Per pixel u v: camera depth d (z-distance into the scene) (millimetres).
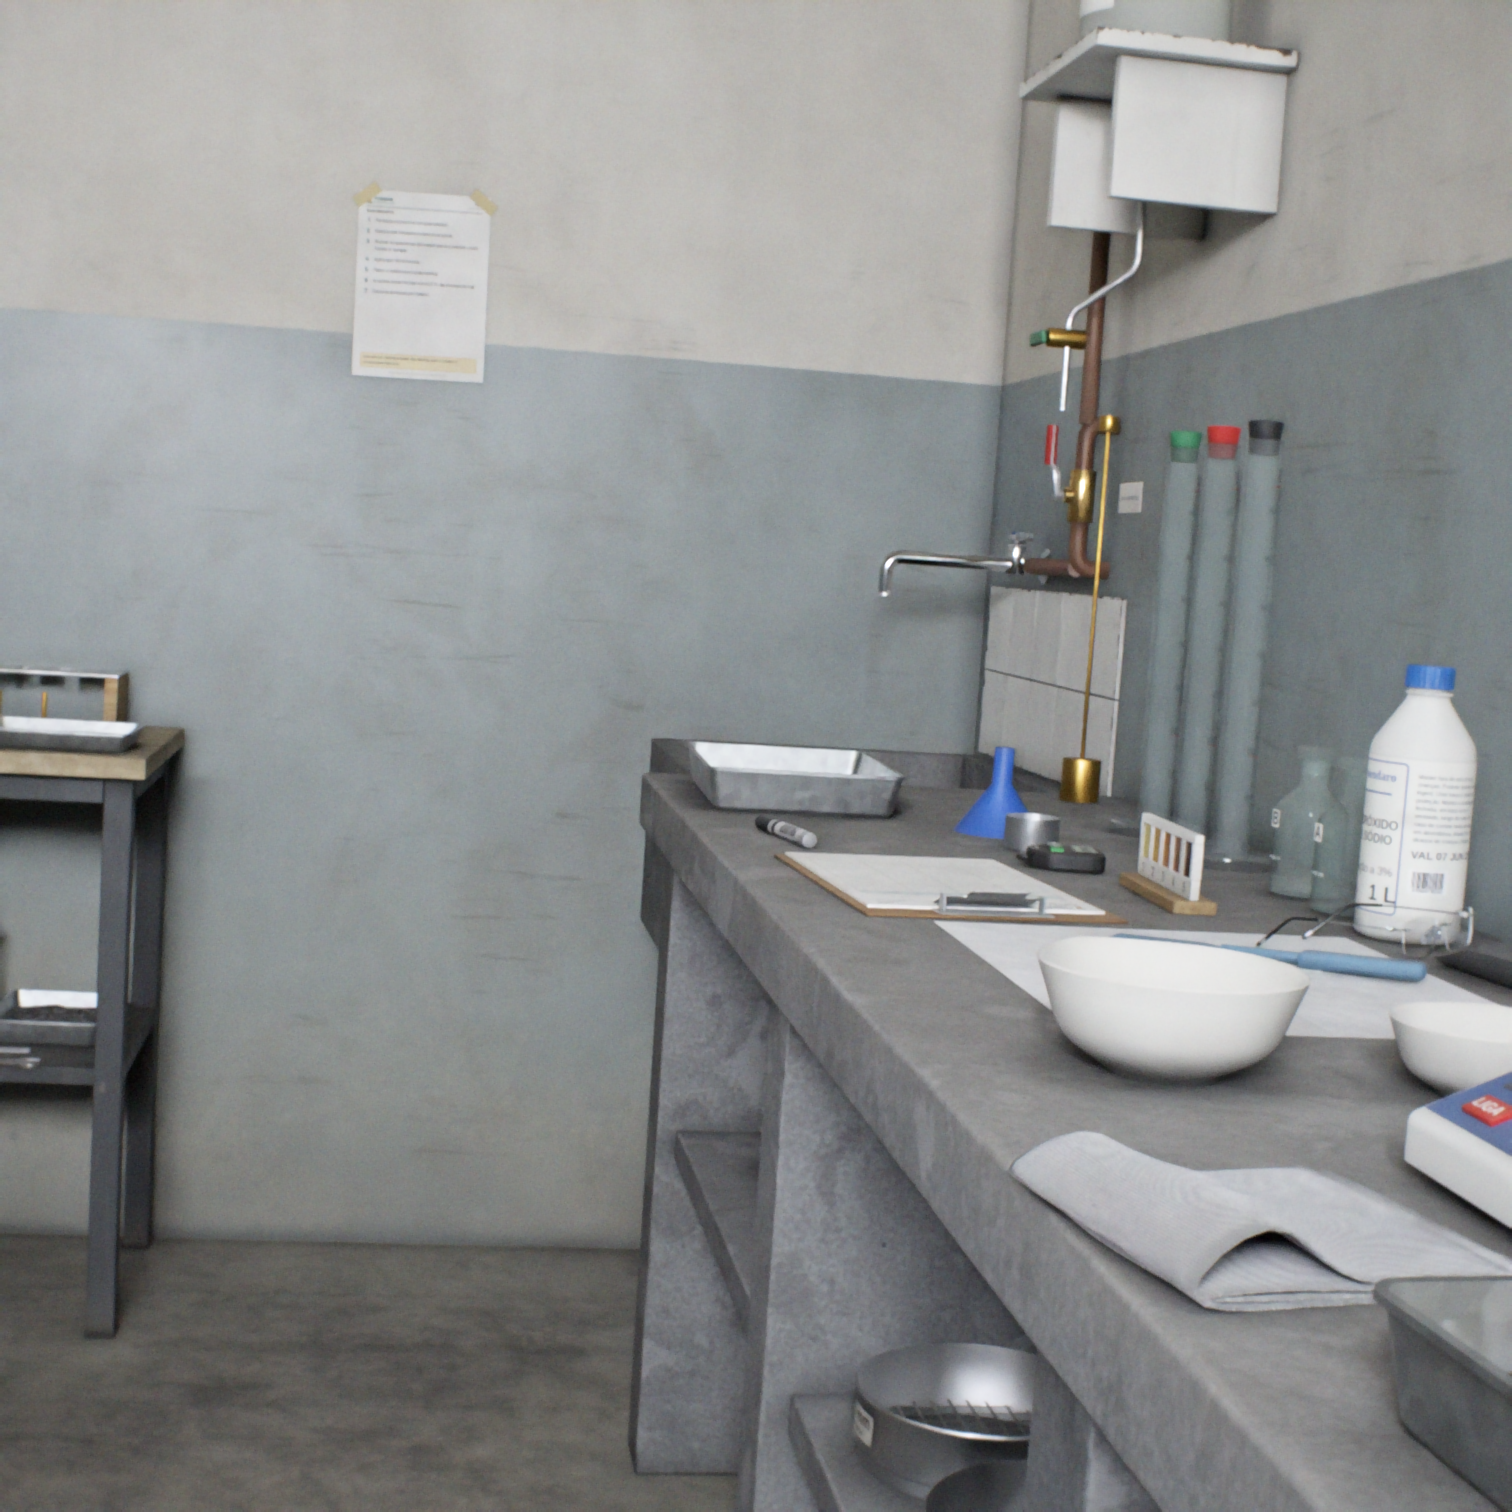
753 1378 1946
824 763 2749
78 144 3396
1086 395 3006
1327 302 2334
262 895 3557
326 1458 2774
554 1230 3686
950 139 3603
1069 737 3158
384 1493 2684
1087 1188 957
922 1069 1254
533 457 3552
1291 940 1801
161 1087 3562
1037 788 3178
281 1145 3602
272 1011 3578
